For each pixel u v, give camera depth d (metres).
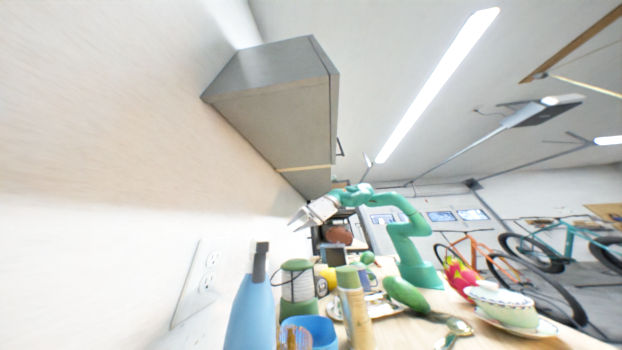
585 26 1.001
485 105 1.655
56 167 0.120
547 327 0.285
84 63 0.148
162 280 0.175
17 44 0.114
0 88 0.104
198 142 0.271
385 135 2.141
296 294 0.357
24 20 0.119
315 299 0.365
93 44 0.157
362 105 1.588
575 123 2.038
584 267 2.682
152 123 0.200
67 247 0.118
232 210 0.327
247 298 0.178
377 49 1.086
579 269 2.677
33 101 0.116
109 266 0.137
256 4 0.845
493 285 0.342
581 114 1.863
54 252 0.112
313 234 1.321
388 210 3.826
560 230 3.062
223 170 0.325
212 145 0.307
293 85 0.276
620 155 3.196
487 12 0.887
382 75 1.277
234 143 0.392
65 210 0.120
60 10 0.139
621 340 1.109
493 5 0.886
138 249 0.159
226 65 0.422
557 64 1.243
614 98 1.629
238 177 0.378
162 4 0.255
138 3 0.214
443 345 0.263
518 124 1.571
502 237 2.650
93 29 0.160
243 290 0.187
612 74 1.350
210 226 0.259
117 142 0.160
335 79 0.269
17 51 0.114
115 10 0.184
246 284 0.193
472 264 2.064
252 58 0.425
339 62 1.162
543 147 2.695
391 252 3.251
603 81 1.417
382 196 0.648
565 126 2.097
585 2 0.889
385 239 3.426
